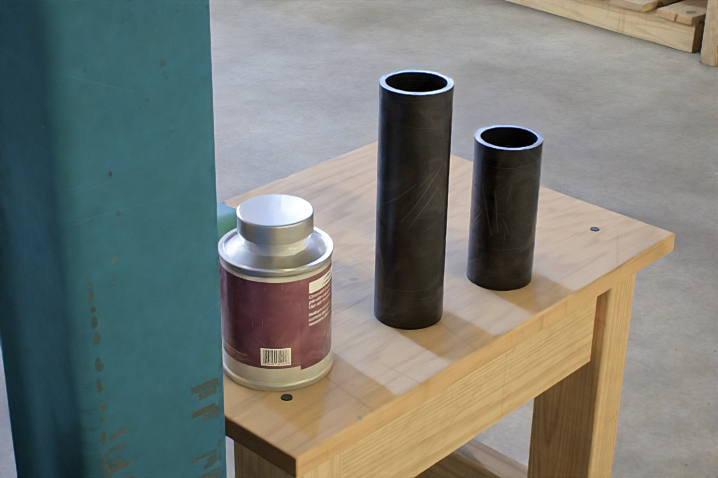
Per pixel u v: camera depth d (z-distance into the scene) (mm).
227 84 2569
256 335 795
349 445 784
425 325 884
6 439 1477
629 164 2233
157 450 675
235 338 806
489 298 924
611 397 1075
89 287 608
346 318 895
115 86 580
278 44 2805
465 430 937
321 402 801
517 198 903
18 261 637
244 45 2795
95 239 601
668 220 2031
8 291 657
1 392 1563
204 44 607
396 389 815
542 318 910
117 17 568
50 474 686
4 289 660
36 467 698
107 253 609
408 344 865
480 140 901
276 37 2850
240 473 834
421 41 2840
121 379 641
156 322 645
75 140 575
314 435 769
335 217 1042
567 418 1089
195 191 633
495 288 935
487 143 896
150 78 592
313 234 819
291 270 776
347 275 952
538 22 2983
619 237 1017
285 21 2959
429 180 836
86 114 574
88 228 596
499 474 1177
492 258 925
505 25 2958
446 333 879
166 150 612
